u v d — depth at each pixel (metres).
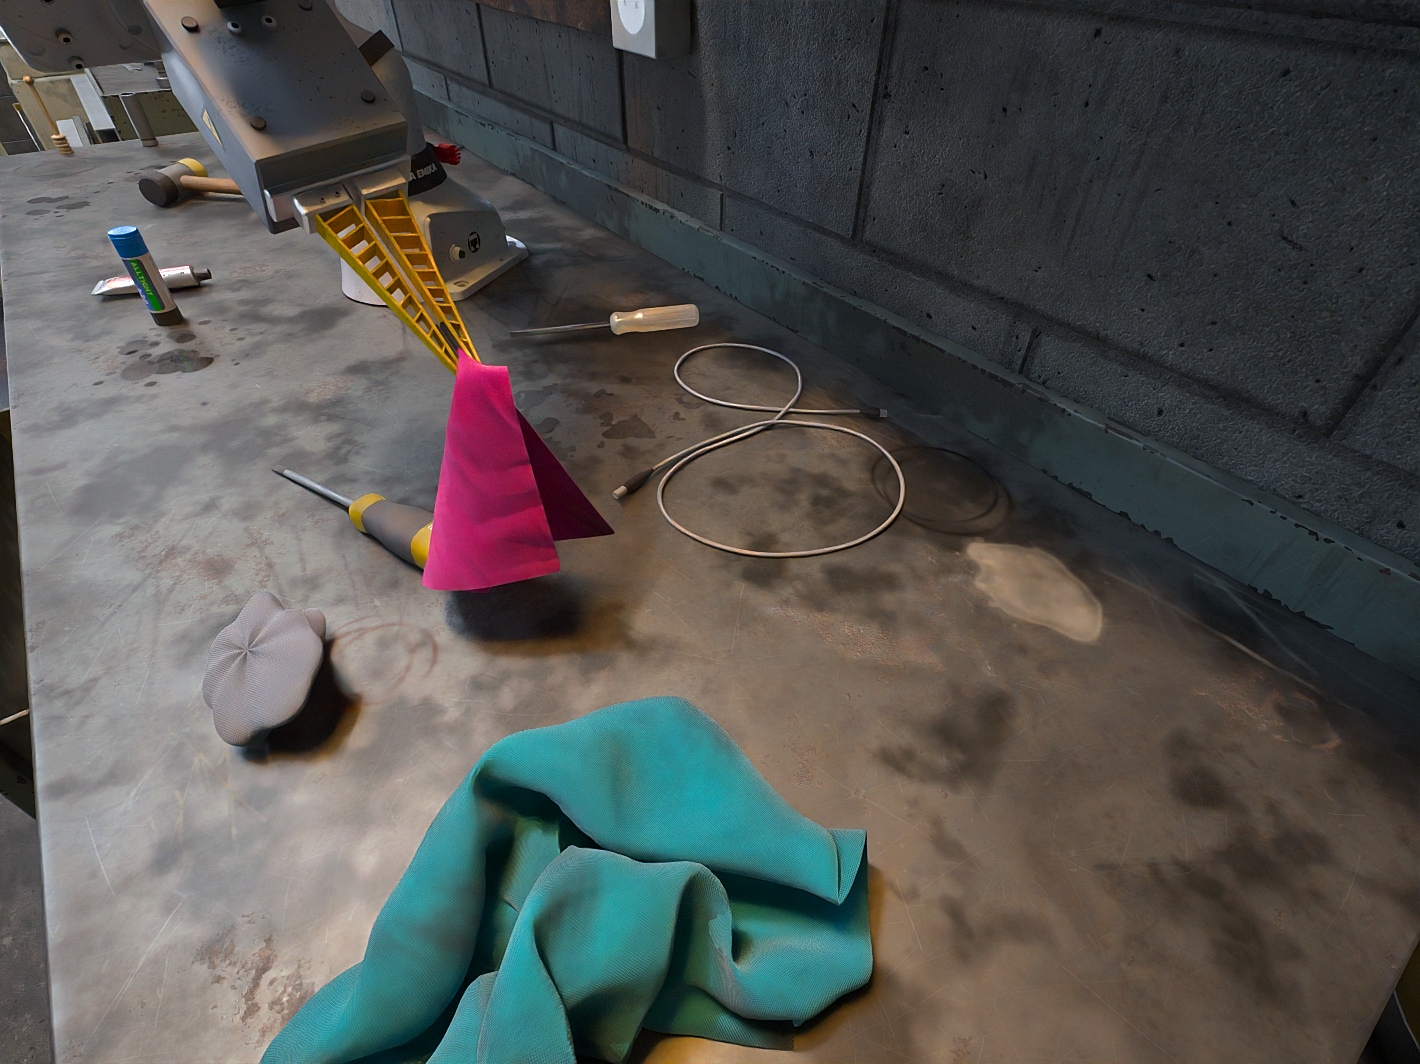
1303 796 0.370
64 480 0.549
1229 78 0.401
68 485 0.545
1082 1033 0.292
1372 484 0.423
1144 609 0.466
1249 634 0.451
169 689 0.409
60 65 0.338
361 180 0.349
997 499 0.547
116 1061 0.280
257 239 0.923
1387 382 0.400
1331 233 0.392
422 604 0.460
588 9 0.816
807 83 0.635
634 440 0.600
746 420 0.625
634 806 0.307
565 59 0.927
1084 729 0.398
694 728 0.328
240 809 0.357
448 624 0.448
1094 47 0.447
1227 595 0.476
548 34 0.936
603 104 0.899
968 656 0.435
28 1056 1.009
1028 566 0.494
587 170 0.966
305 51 0.333
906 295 0.641
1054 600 0.471
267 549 0.496
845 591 0.474
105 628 0.442
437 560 0.404
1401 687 0.423
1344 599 0.438
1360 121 0.366
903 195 0.601
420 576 0.479
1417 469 0.403
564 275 0.852
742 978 0.276
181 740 0.385
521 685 0.415
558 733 0.309
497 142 1.138
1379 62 0.352
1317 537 0.436
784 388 0.666
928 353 0.618
